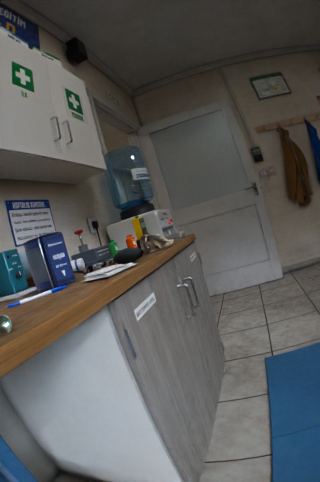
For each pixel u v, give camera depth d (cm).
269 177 273.1
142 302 59.0
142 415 49.4
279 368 117.6
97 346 49.4
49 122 94.6
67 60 161.2
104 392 51.2
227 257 283.5
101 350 49.3
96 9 134.4
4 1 83.4
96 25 155.3
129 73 252.7
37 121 87.0
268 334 161.8
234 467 65.1
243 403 102.8
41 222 109.5
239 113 270.7
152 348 57.0
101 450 56.3
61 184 130.7
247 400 103.9
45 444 64.9
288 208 271.6
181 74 278.1
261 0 140.0
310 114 244.2
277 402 92.4
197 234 289.6
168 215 169.2
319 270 243.7
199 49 228.8
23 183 103.2
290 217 272.4
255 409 95.2
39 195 112.3
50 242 62.4
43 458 64.4
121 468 55.9
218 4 150.1
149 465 52.3
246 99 265.0
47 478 59.9
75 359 51.9
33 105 85.5
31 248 61.9
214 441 83.5
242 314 212.8
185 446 56.5
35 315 34.3
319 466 47.0
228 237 280.2
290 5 141.0
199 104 282.3
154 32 185.6
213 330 122.3
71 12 128.6
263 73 251.7
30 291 72.5
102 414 52.8
